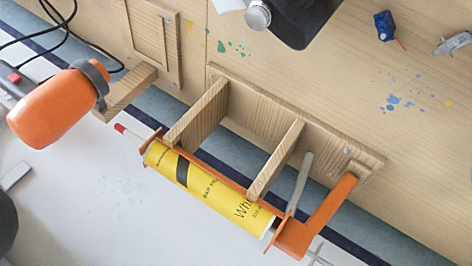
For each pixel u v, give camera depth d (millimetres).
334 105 468
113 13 620
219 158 662
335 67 421
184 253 549
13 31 817
